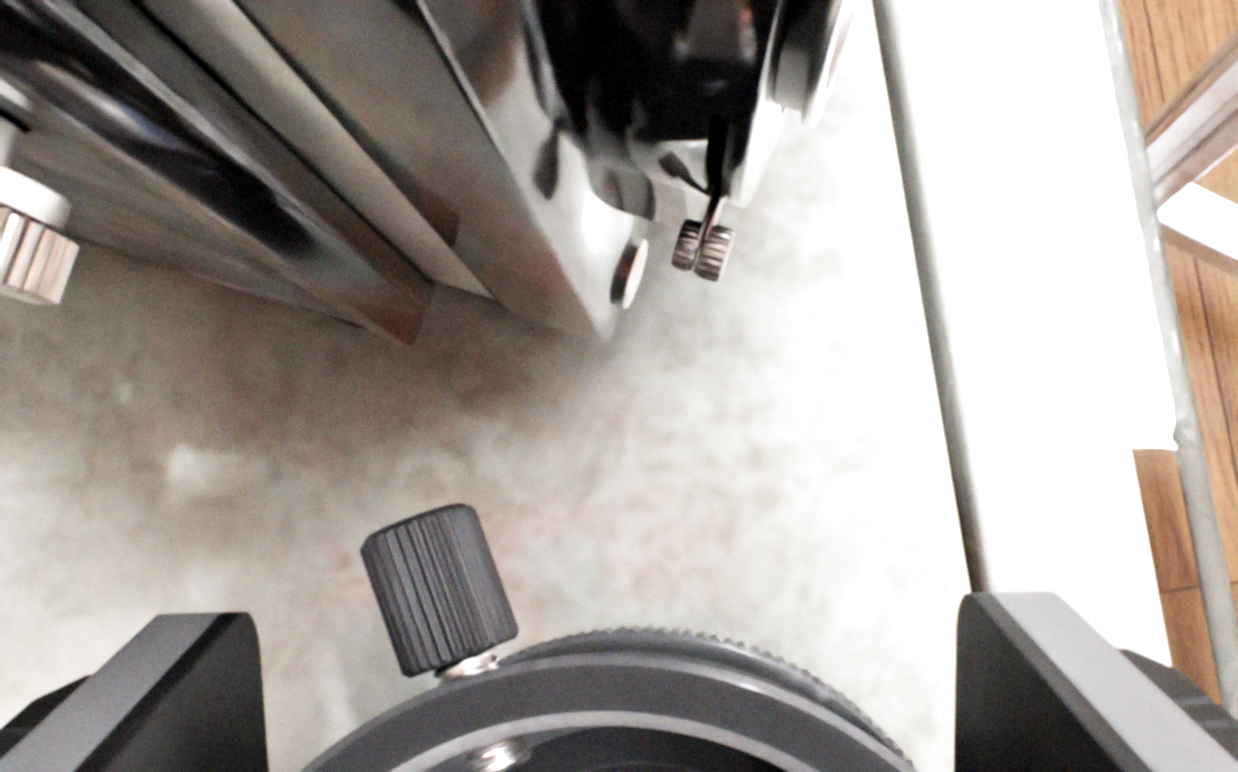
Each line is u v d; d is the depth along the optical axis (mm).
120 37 66
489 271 107
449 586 93
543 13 68
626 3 77
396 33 54
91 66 65
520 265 99
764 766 120
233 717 103
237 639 104
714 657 119
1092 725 80
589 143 89
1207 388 1101
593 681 86
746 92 79
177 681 91
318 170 94
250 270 115
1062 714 84
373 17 53
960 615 109
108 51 65
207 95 76
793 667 119
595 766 121
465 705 86
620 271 121
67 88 64
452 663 94
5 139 74
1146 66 1135
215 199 82
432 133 69
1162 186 920
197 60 74
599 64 81
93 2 63
